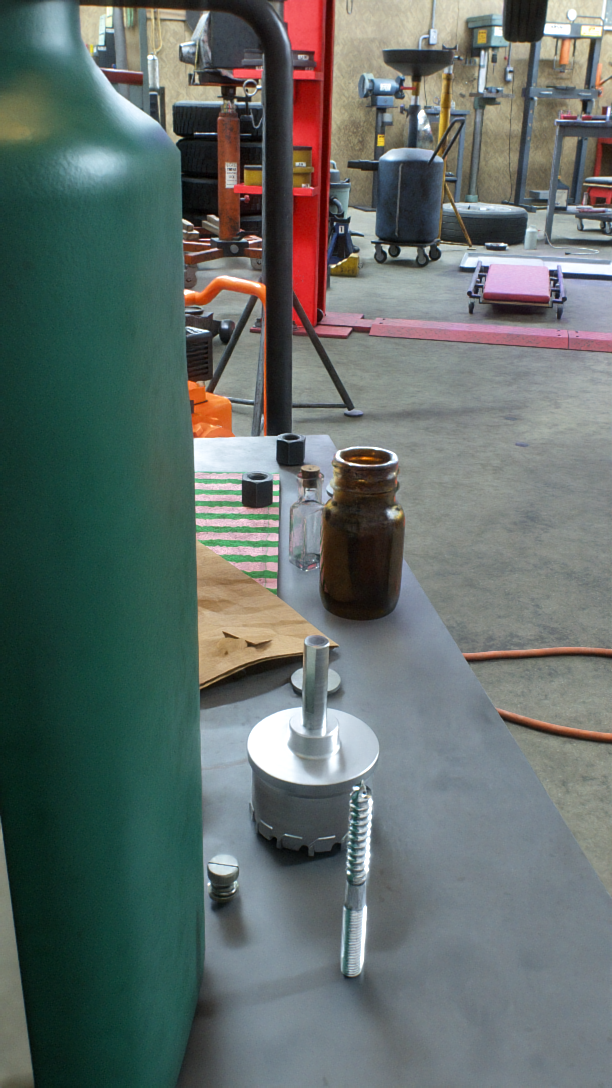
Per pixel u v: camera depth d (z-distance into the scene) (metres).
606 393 3.338
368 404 3.142
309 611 0.578
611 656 1.727
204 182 6.095
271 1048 0.311
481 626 1.819
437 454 2.709
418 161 5.617
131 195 0.188
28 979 0.230
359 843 0.314
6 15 0.183
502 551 2.129
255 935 0.352
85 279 0.180
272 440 0.867
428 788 0.431
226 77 4.795
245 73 3.622
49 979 0.232
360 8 8.429
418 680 0.511
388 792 0.428
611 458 2.716
